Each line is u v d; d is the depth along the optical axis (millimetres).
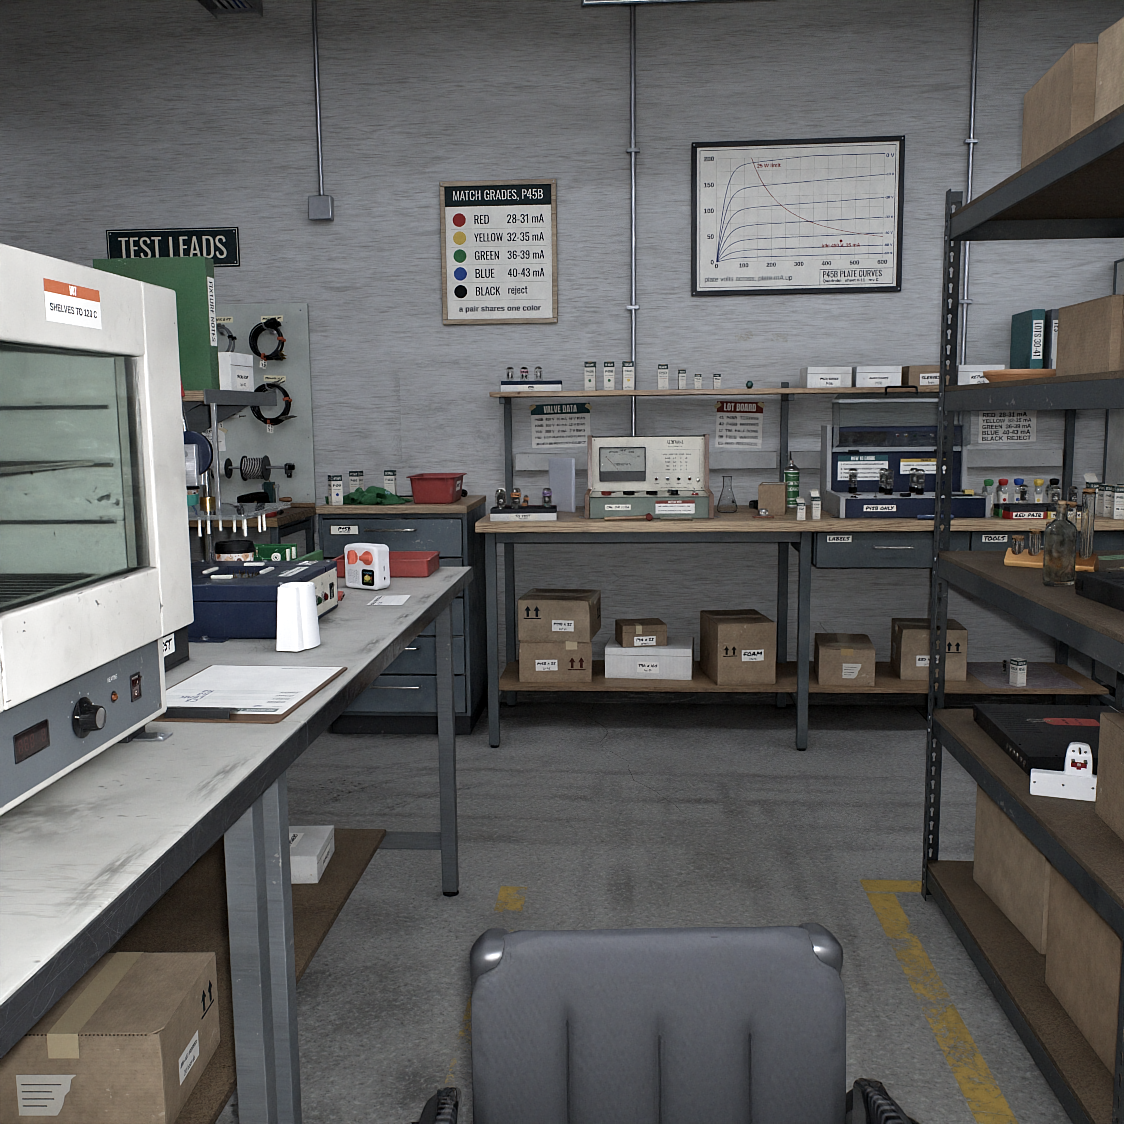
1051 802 2188
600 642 4941
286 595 1866
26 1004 780
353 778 3970
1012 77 4508
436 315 4797
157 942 2338
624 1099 1141
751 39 4557
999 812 2649
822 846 3301
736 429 4771
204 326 2436
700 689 4399
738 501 4815
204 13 4693
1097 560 2448
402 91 4680
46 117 4797
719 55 4574
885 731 4484
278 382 4859
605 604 4916
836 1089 1147
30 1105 1703
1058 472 4705
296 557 2554
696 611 4892
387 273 4787
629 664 4546
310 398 4859
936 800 2929
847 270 4642
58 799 1158
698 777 3941
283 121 4731
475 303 4766
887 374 4467
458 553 4343
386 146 4715
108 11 4719
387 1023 2362
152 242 4834
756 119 4598
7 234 4878
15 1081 1699
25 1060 1695
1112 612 1945
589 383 4581
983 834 2751
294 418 4876
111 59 4745
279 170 4760
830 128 4583
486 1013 1140
